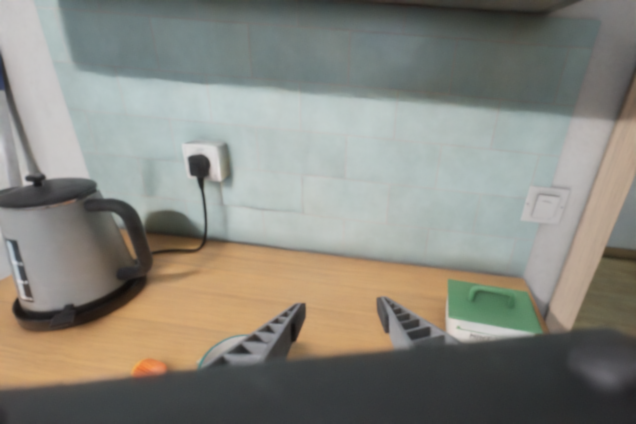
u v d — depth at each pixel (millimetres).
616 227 2501
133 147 722
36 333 511
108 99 683
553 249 721
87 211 516
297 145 680
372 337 552
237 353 94
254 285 652
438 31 568
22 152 766
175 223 794
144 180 754
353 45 591
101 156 740
